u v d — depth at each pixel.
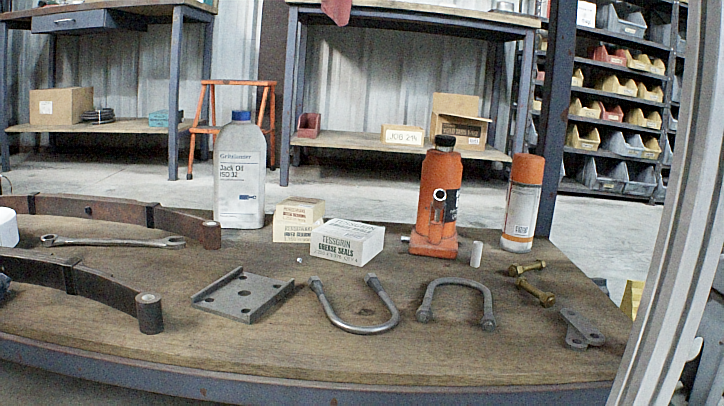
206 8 2.376
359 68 2.757
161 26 2.644
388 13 2.115
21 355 0.518
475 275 0.833
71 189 2.008
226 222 0.955
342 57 2.743
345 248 0.837
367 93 2.790
